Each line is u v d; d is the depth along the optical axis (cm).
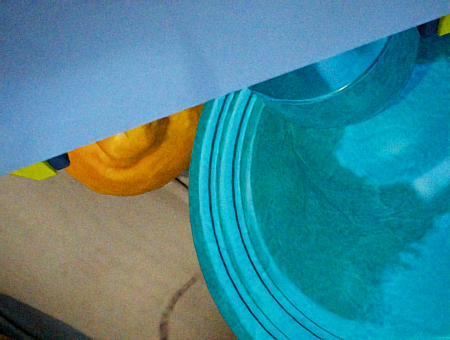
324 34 5.0
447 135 17.8
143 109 5.1
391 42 15.4
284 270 22.0
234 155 23.2
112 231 50.7
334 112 16.0
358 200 18.8
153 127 41.7
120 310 51.7
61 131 5.1
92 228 50.5
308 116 16.1
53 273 50.8
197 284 52.0
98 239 50.7
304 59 5.2
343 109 15.9
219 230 22.9
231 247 22.6
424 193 18.4
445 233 19.3
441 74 17.9
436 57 18.0
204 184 23.3
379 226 19.4
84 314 51.5
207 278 22.8
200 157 23.5
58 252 50.6
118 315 51.8
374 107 16.2
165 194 50.6
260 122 23.1
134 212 50.6
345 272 20.7
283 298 21.9
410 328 20.5
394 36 15.4
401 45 15.7
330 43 5.1
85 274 51.0
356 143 18.1
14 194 49.6
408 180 18.1
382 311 20.6
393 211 18.9
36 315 51.2
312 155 18.6
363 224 19.6
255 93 16.1
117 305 51.7
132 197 50.4
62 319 51.4
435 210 18.9
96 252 50.8
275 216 22.0
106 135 5.3
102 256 50.9
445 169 18.2
